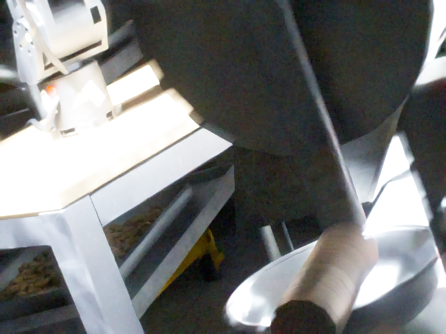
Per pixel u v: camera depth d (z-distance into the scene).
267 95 0.501
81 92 1.201
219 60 0.502
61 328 1.889
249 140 0.510
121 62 2.047
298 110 0.482
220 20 0.497
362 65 0.486
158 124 1.121
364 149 0.503
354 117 0.493
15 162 1.197
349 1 0.479
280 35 0.474
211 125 0.513
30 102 1.756
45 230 1.035
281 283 0.616
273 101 0.501
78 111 1.203
